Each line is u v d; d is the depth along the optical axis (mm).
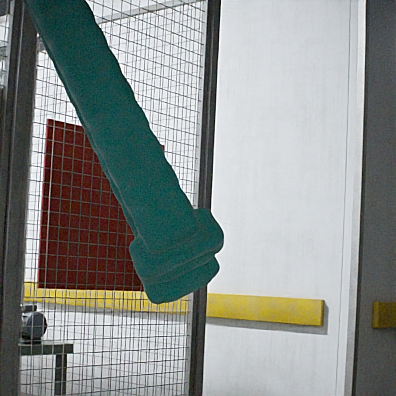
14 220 2719
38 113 6270
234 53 5121
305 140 4773
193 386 3522
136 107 473
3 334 2695
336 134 4646
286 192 4841
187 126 5333
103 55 481
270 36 4955
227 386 5046
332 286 4624
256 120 4996
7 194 2708
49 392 6052
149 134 469
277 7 4931
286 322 4757
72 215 2984
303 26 4810
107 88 475
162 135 5464
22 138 2734
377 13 4673
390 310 4787
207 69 3535
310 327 4701
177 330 5311
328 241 4652
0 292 2697
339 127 4636
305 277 4736
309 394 4684
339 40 4654
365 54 4551
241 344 4995
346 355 4547
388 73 4793
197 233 461
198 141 3521
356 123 4567
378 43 4685
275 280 4863
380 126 4716
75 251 3001
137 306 5482
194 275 561
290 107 4846
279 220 4863
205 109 3532
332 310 4617
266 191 4929
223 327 5084
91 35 484
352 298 4540
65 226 2959
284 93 4877
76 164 2992
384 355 4834
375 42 4654
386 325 4750
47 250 2867
